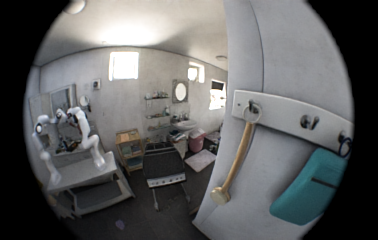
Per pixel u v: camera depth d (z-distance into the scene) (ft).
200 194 3.829
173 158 3.627
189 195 3.775
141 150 5.090
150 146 4.325
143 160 3.296
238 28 0.488
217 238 1.100
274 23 0.228
